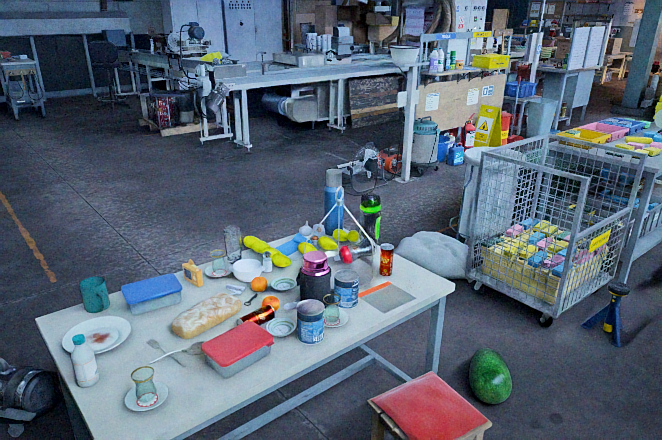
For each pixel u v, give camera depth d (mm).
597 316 2901
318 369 2590
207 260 3649
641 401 2408
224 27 9704
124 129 7208
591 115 8455
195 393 1392
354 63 7182
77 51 9333
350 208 4585
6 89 8104
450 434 1605
